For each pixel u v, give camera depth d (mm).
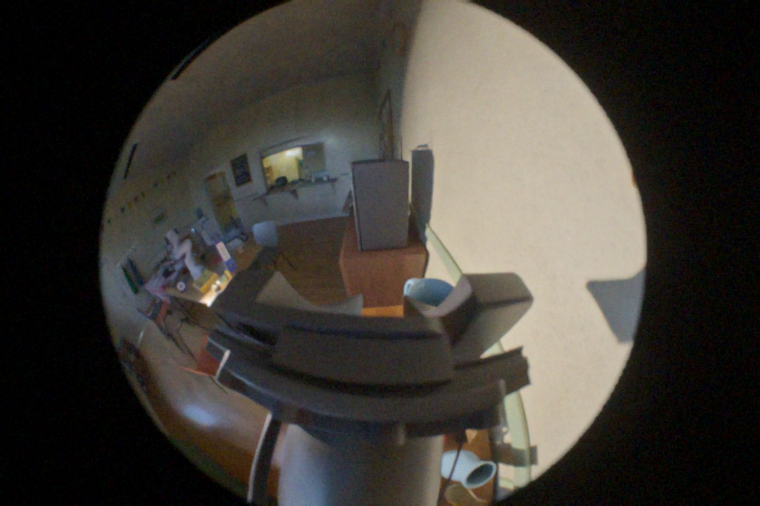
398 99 819
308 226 3275
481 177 316
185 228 2442
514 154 185
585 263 77
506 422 139
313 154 5813
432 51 206
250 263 1067
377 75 1357
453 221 516
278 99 1753
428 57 252
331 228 3077
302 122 2215
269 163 7498
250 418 556
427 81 367
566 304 110
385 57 717
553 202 130
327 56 912
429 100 429
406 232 766
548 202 141
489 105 179
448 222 556
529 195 182
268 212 3339
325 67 1221
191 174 2110
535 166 145
